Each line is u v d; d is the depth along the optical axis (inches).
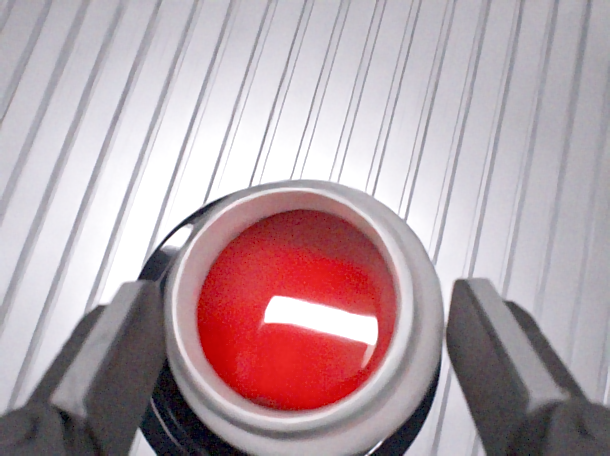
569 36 20.74
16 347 17.20
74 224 18.16
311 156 19.11
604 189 19.52
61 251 17.91
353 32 20.21
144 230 18.22
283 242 5.82
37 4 19.69
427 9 20.61
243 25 20.00
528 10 20.87
